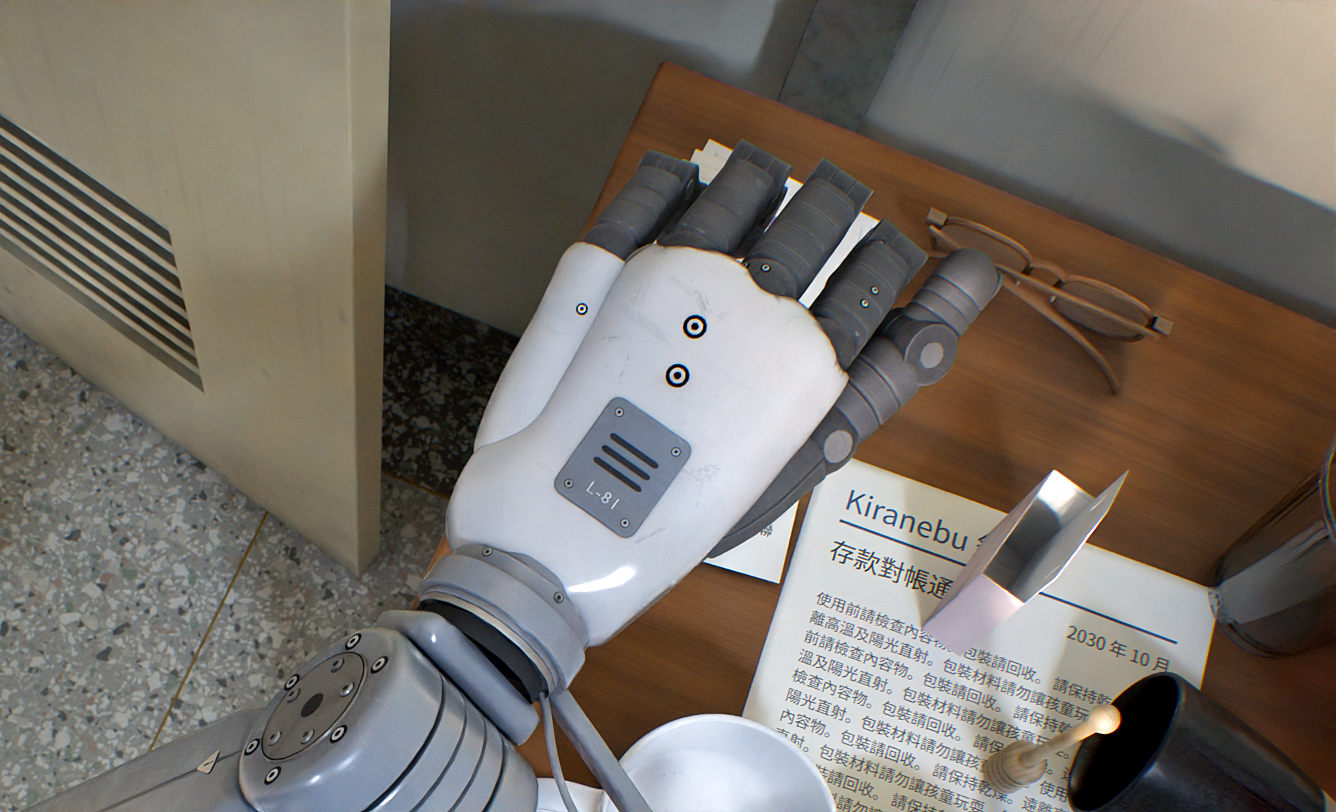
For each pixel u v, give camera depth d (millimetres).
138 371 1393
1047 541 708
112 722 1447
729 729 643
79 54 935
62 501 1506
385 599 1484
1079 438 752
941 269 551
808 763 627
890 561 732
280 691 544
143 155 998
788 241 534
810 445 549
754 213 551
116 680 1458
